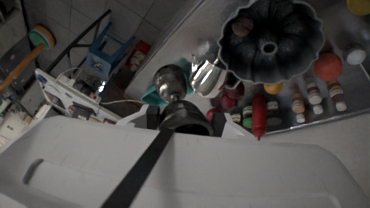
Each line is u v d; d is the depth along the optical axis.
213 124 0.124
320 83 0.429
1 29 1.380
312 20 0.261
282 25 0.336
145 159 0.061
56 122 0.091
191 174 0.063
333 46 0.319
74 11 1.496
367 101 0.322
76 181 0.059
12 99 2.675
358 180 0.285
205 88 0.484
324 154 0.070
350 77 0.356
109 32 1.638
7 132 5.125
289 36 0.358
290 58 0.383
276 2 0.303
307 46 0.324
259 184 0.057
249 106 0.631
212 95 0.502
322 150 0.073
